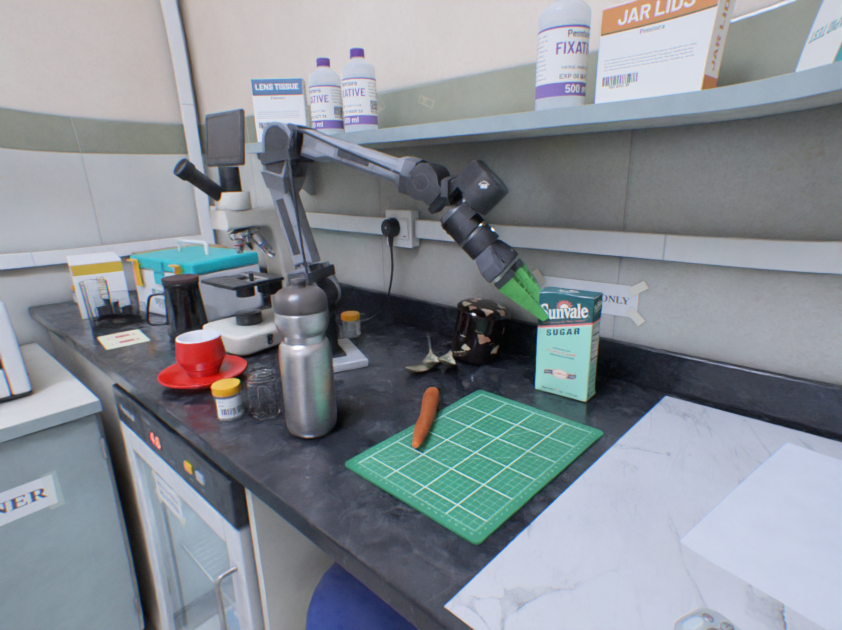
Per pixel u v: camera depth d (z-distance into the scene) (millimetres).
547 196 919
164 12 1639
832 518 546
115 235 1652
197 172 970
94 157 1574
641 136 787
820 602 452
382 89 1148
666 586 456
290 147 859
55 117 1497
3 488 1059
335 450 692
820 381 701
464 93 992
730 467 627
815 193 665
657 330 838
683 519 538
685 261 767
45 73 1478
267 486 619
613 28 657
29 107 1464
